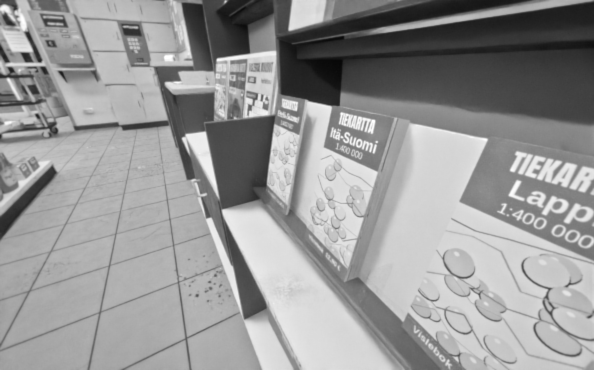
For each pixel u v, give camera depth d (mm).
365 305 306
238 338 874
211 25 1012
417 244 272
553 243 170
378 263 322
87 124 3903
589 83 273
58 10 3262
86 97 3768
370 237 329
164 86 1582
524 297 185
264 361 700
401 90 485
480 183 209
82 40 3373
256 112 680
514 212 189
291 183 471
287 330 324
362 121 295
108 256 1264
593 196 154
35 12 3066
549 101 305
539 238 176
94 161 2567
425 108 450
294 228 453
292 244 480
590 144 284
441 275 241
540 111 314
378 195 299
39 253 1290
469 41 244
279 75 545
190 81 1233
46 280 1124
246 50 1119
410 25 436
